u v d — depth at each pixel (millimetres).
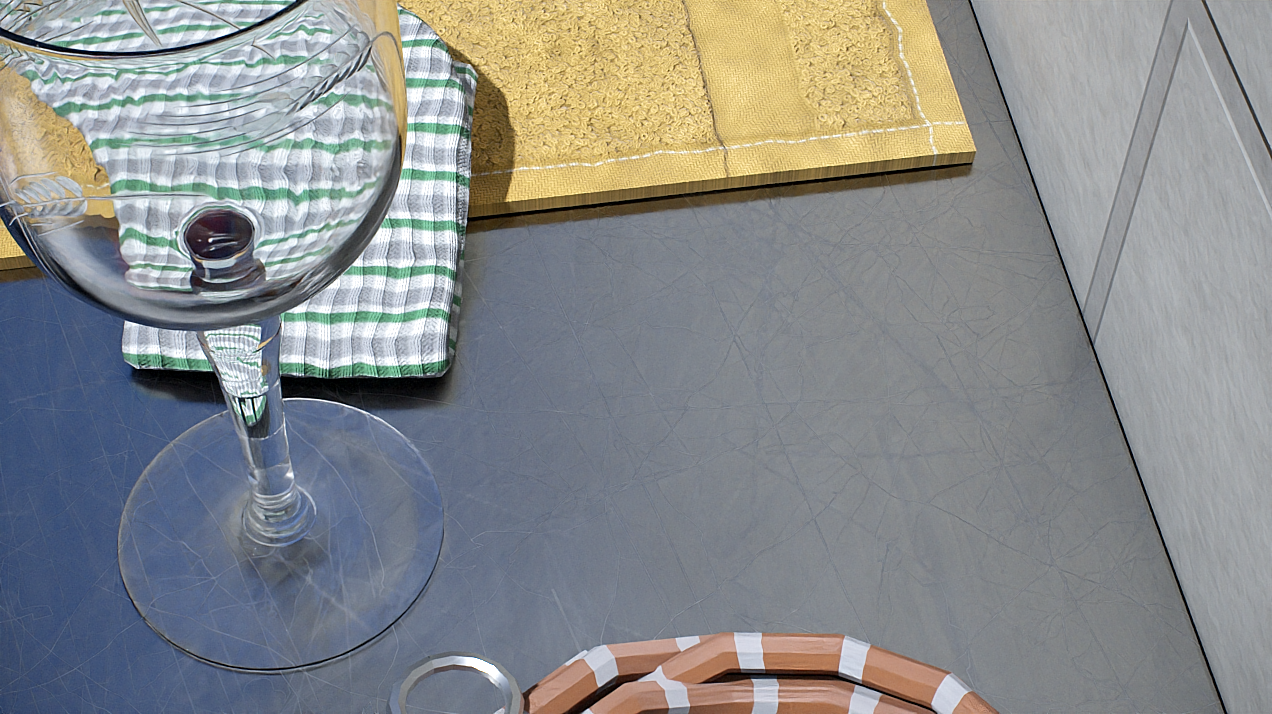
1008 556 468
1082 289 507
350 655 451
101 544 465
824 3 557
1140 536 471
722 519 472
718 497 475
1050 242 519
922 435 486
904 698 436
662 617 457
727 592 461
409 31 523
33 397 487
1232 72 408
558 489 475
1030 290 510
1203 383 440
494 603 459
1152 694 449
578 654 443
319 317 488
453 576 462
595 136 529
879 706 437
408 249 497
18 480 474
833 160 526
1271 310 403
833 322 504
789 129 532
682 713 434
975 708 427
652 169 524
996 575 465
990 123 541
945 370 496
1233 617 440
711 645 437
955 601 461
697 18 553
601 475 478
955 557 467
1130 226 471
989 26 555
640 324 502
